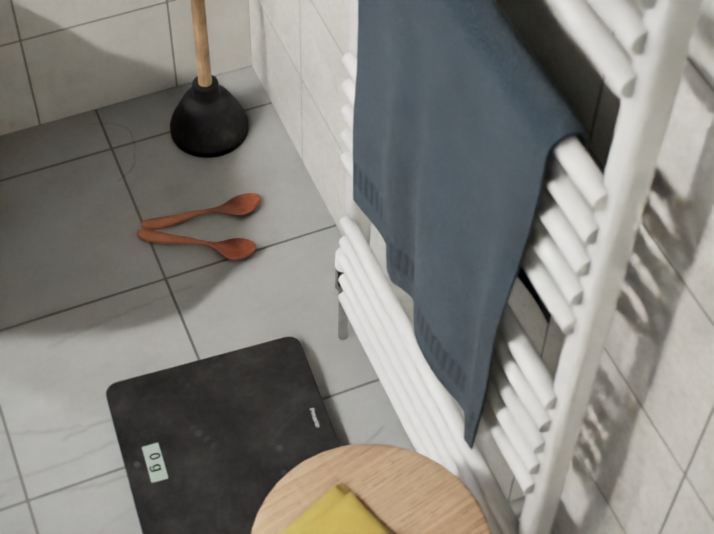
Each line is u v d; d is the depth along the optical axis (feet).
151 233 7.225
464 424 5.224
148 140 7.678
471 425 4.721
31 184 7.465
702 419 3.942
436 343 4.829
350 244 5.830
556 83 4.200
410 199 4.712
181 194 7.429
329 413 6.568
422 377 5.381
